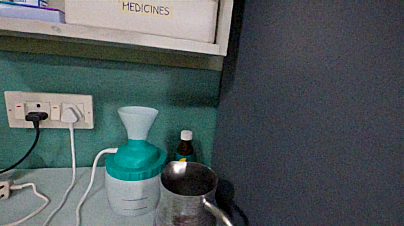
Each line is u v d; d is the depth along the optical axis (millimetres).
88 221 330
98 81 458
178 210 222
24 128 440
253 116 345
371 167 153
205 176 285
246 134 368
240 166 387
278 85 278
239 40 415
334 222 183
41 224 311
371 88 156
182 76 510
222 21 323
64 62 427
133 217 352
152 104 509
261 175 312
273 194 279
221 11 330
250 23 368
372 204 151
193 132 563
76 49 427
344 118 178
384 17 147
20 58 402
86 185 421
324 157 198
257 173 324
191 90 527
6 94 386
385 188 143
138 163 341
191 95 531
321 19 207
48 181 417
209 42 334
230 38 466
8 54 394
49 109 415
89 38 275
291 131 248
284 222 253
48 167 478
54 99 414
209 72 527
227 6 316
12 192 370
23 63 406
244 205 364
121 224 333
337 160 183
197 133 568
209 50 328
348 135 174
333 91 191
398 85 137
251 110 353
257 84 335
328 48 198
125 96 484
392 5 142
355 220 163
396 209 135
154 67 485
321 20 207
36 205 348
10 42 389
